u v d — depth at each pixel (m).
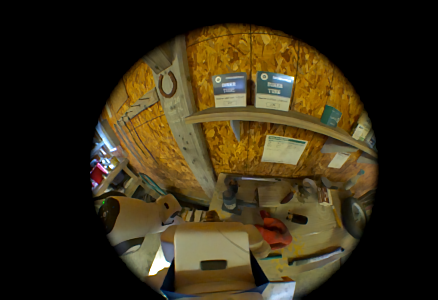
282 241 0.279
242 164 0.631
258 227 0.394
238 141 0.457
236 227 0.063
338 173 0.488
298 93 0.239
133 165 1.104
